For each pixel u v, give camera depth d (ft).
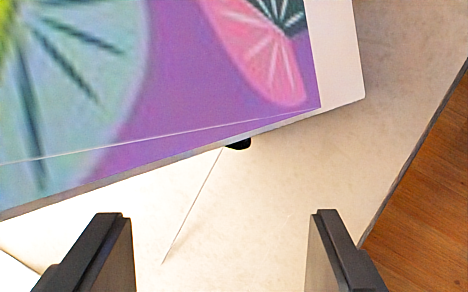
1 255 1.085
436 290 4.045
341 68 0.688
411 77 0.734
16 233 1.087
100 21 0.337
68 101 0.317
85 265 0.255
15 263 1.084
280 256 0.915
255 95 0.495
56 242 1.062
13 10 0.286
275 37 0.526
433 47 0.711
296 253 0.903
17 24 0.288
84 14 0.327
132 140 0.362
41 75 0.301
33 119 0.297
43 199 0.312
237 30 0.469
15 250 1.107
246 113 0.482
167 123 0.392
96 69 0.335
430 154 3.651
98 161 0.337
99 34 0.337
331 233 0.331
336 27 0.673
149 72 0.375
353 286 0.266
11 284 1.033
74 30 0.320
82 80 0.326
